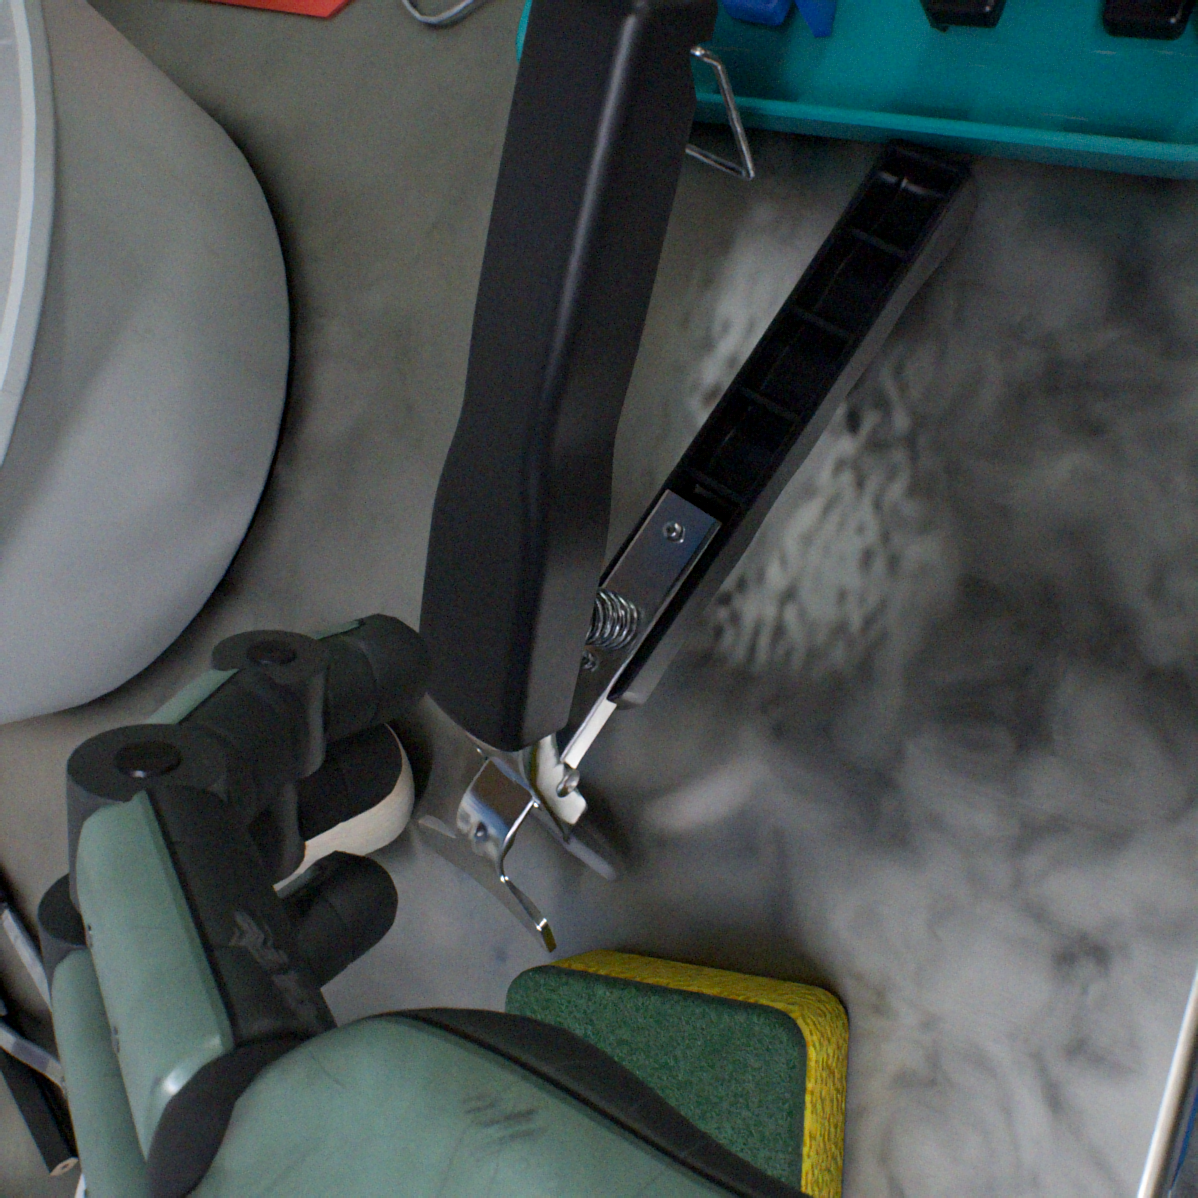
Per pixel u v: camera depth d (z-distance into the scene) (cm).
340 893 17.7
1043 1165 24.3
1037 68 26.2
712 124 30.3
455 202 33.9
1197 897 23.5
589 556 21.7
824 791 27.2
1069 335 25.7
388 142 35.3
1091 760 24.6
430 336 33.8
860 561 27.3
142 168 30.3
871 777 26.7
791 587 28.0
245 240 34.3
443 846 28.8
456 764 31.9
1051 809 24.9
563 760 26.2
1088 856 24.5
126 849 11.6
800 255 28.8
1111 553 24.9
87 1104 11.7
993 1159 24.8
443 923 31.6
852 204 26.6
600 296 18.7
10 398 25.5
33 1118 36.9
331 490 34.9
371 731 17.9
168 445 31.5
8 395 25.5
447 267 33.8
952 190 25.7
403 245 34.6
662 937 28.7
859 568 27.3
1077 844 24.6
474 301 33.2
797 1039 23.9
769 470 26.0
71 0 30.9
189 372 31.6
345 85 36.3
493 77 33.7
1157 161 23.4
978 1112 25.0
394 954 32.3
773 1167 23.6
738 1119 24.0
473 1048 8.7
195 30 39.7
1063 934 24.6
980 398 26.4
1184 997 23.4
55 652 32.4
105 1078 11.8
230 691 14.4
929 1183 25.3
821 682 27.5
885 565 27.1
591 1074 8.9
